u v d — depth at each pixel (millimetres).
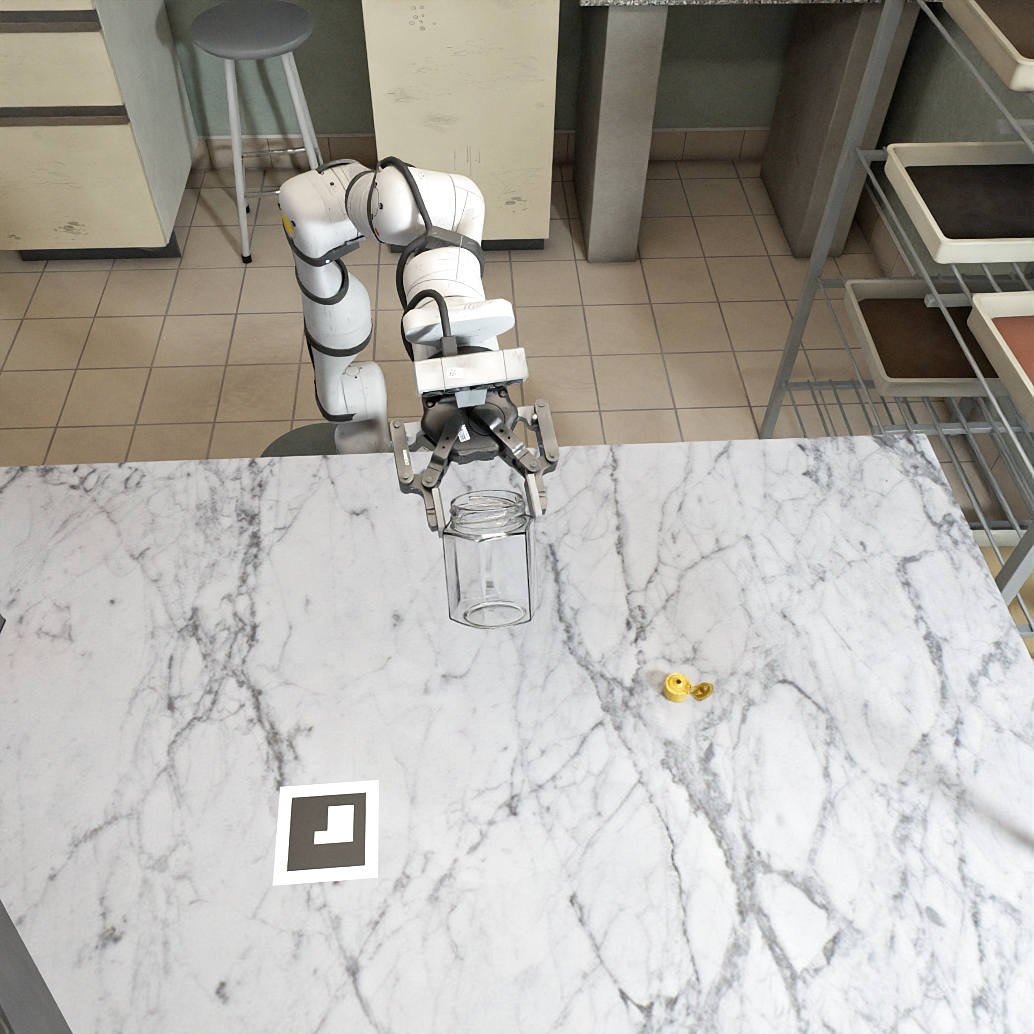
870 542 1160
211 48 2332
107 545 1142
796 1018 825
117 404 2386
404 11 2202
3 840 915
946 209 1606
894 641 1071
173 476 1214
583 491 1207
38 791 946
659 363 2510
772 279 2747
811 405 2418
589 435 2338
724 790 956
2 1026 608
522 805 944
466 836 923
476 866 905
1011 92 2117
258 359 2500
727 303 2674
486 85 2343
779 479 1224
